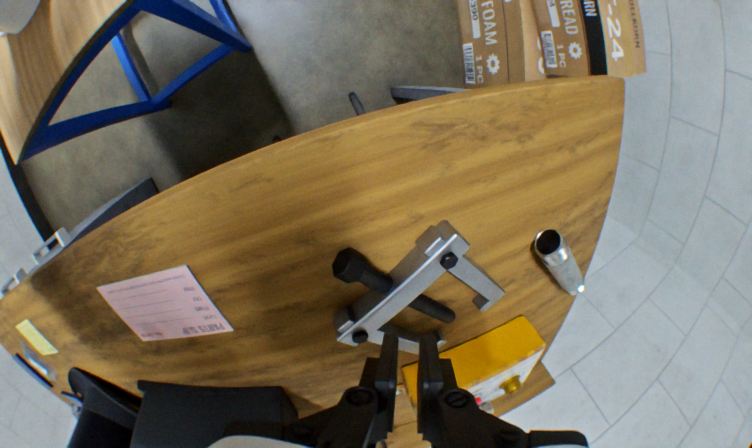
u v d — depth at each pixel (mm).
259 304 196
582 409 338
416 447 398
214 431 198
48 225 698
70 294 152
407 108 151
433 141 158
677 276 427
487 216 197
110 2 130
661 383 250
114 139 680
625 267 579
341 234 178
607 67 346
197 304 182
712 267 287
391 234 186
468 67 793
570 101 160
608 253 657
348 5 669
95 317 171
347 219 173
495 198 190
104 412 198
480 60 713
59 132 244
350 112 850
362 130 147
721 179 236
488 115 156
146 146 734
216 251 165
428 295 229
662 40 294
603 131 182
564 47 436
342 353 251
